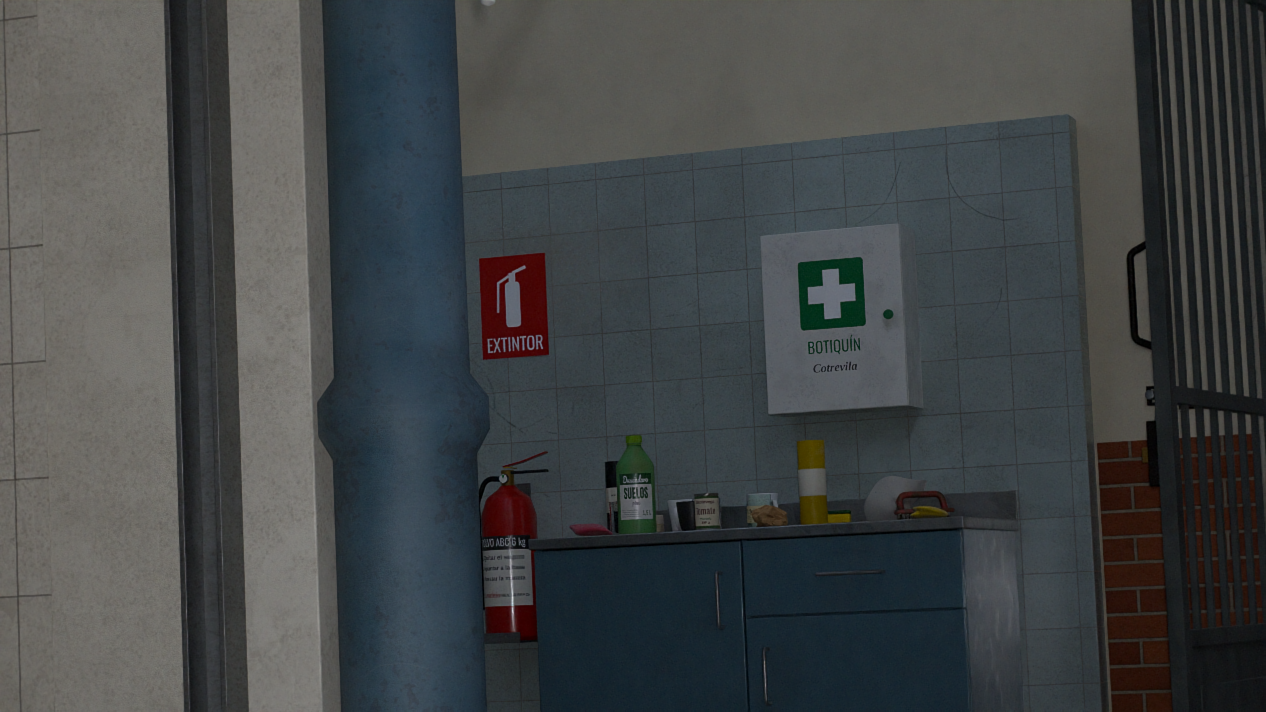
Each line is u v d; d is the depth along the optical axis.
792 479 8.003
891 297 7.763
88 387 3.632
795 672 7.348
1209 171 6.968
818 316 7.834
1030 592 7.739
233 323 3.549
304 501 3.510
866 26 8.115
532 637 8.122
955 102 8.007
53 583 3.632
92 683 3.602
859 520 7.910
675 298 8.164
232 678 3.484
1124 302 7.799
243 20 3.585
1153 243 6.527
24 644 3.639
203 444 3.553
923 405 7.881
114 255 3.630
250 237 3.561
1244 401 6.996
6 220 3.690
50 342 3.656
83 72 3.664
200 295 3.568
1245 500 6.993
